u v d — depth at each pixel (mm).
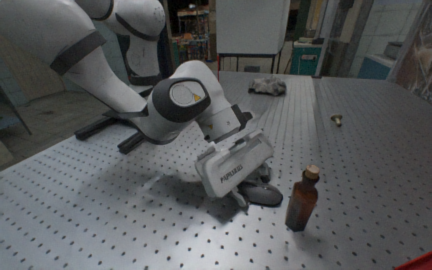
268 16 2172
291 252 282
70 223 340
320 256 280
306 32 3455
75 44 265
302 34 7744
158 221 337
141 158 506
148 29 549
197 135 603
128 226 331
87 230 327
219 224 327
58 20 243
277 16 2134
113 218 346
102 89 343
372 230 307
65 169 477
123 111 366
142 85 659
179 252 289
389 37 1654
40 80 3447
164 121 299
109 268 273
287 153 500
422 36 872
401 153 481
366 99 822
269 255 280
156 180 429
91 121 2514
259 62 6054
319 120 662
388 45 1415
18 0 221
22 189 421
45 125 2453
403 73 964
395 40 1648
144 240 307
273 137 574
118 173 456
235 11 2298
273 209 350
